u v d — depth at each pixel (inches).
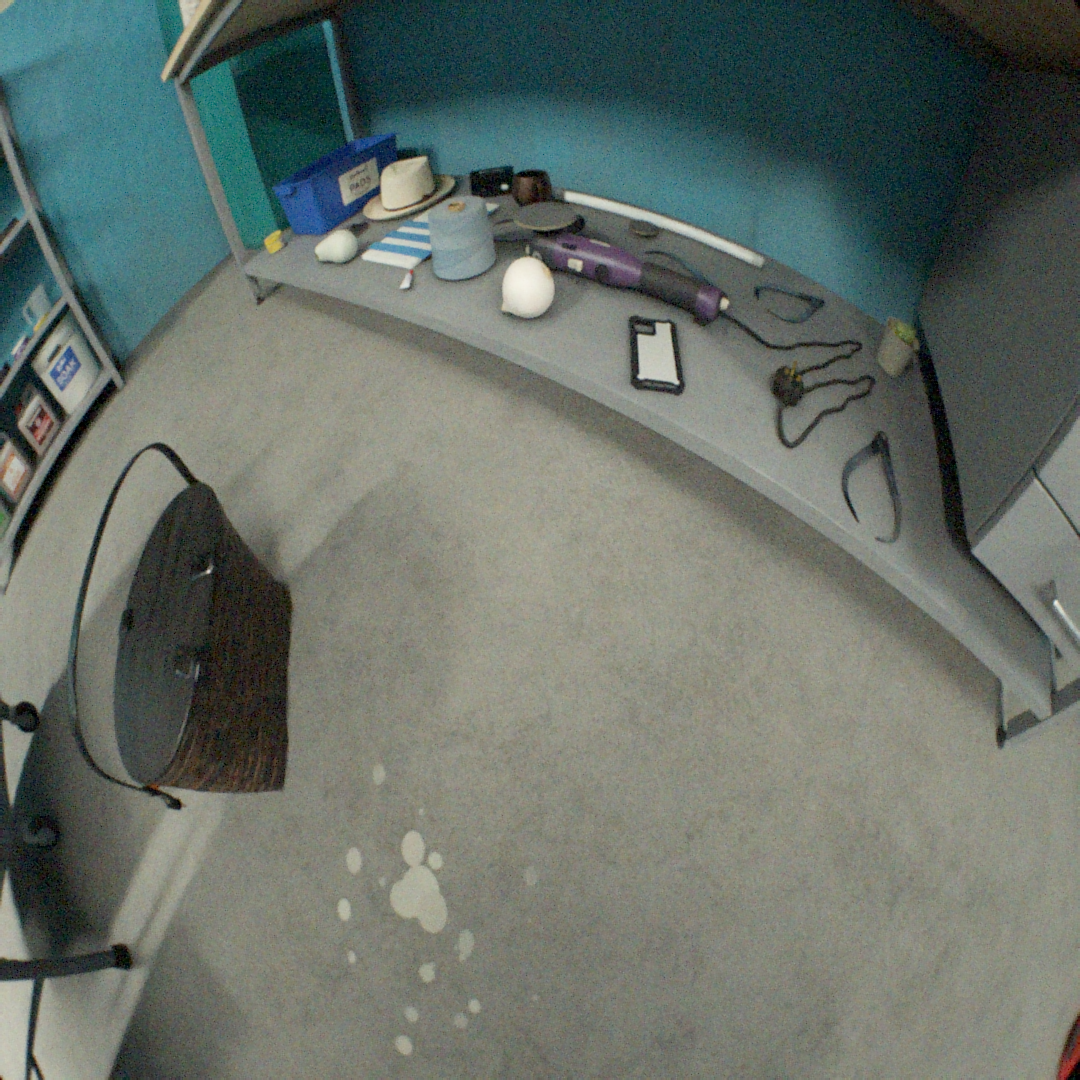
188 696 11.39
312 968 13.48
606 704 20.34
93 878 12.20
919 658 18.82
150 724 10.69
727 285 27.83
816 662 20.05
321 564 25.25
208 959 12.30
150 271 49.87
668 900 15.32
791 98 20.34
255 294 45.03
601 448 28.34
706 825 16.87
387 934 14.93
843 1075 7.16
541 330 25.03
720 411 20.98
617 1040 11.88
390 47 34.74
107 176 29.99
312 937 14.41
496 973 14.09
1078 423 4.21
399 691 21.17
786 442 19.45
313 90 40.08
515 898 15.98
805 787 16.87
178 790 17.50
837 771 16.87
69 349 32.88
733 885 15.16
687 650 21.33
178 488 30.35
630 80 27.79
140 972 9.84
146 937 11.57
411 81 38.25
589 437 28.88
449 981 13.84
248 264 40.81
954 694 16.96
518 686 21.09
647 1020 12.27
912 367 23.80
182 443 33.66
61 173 19.43
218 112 34.07
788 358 23.37
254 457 30.87
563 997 13.34
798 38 15.84
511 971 14.14
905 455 19.14
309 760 19.25
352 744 19.77
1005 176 6.60
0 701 11.85
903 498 17.61
